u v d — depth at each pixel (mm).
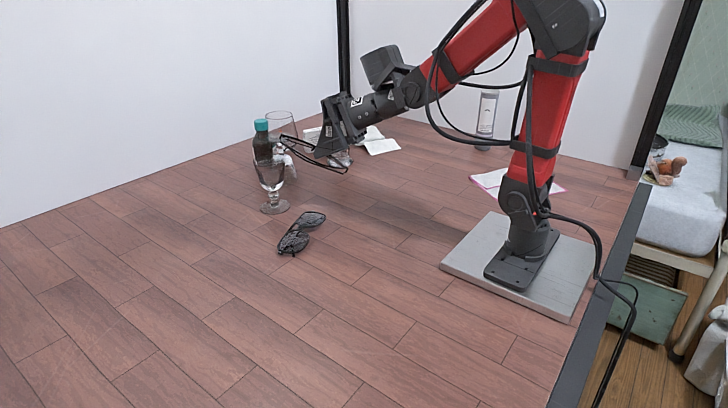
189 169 1062
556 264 704
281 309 633
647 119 974
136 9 904
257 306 639
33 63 790
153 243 781
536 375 533
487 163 1101
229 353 562
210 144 1150
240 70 1157
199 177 1022
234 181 1004
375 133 1242
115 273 705
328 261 736
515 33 583
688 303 1910
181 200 923
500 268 678
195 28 1021
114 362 548
